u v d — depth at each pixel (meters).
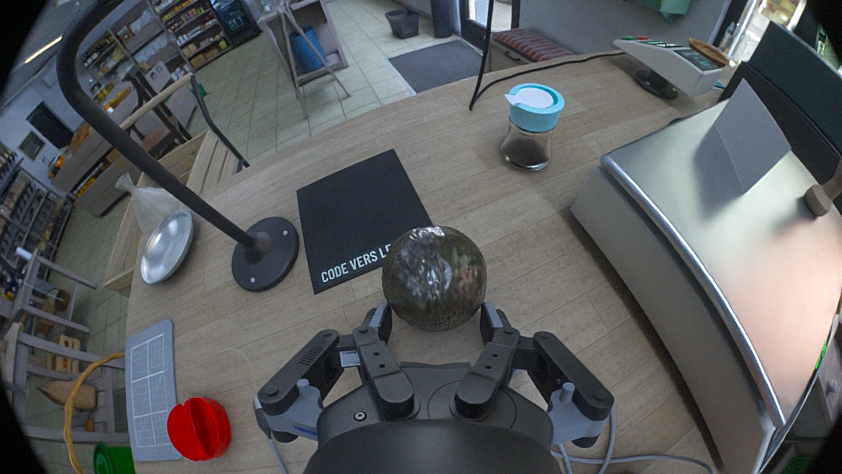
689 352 0.142
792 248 0.102
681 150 0.158
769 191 0.128
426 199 0.287
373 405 0.085
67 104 2.446
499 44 1.365
